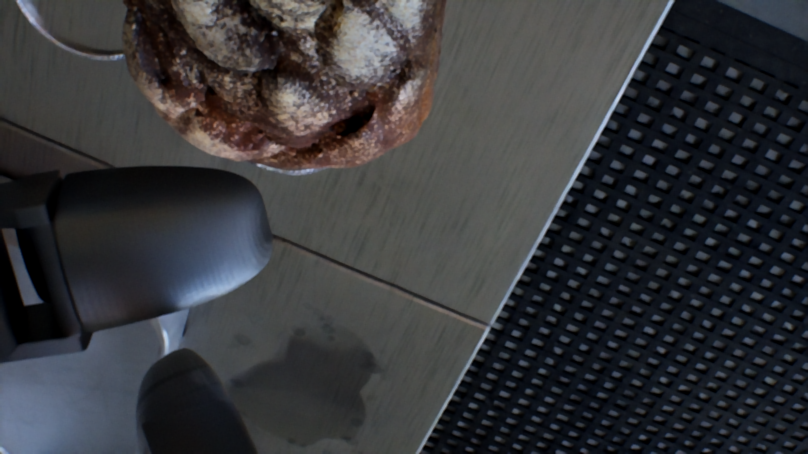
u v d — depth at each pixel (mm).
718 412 2180
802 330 1997
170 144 620
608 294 2059
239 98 437
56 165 654
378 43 414
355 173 600
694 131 1796
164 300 248
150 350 727
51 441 830
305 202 622
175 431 229
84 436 813
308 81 422
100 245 242
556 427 2333
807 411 2120
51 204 244
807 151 1772
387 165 591
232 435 226
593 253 2007
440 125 566
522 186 577
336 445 753
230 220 246
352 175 601
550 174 568
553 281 2073
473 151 571
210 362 731
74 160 647
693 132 1798
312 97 426
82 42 590
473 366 2269
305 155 461
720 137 1794
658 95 1772
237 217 247
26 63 610
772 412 2153
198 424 230
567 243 2008
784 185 1820
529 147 561
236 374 732
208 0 401
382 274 642
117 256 243
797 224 1857
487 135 563
